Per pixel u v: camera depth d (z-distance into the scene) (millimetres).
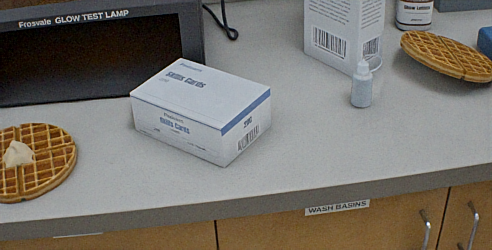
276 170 887
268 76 1090
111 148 945
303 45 1174
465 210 977
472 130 938
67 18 963
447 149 904
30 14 958
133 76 1091
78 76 1102
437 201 954
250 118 912
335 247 980
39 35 1247
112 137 968
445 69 982
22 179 877
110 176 892
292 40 1192
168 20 1263
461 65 1002
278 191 852
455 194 952
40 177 877
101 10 962
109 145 952
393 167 878
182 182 875
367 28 1029
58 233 844
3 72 1132
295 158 906
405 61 1113
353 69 1064
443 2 1257
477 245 1035
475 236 1020
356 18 1007
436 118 968
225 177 880
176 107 900
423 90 1034
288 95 1040
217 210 855
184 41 1005
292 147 927
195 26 992
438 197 950
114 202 847
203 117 877
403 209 953
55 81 1093
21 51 1195
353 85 986
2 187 861
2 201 846
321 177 870
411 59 1118
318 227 949
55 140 944
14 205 847
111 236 905
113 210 835
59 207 842
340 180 863
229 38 1195
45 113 1032
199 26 992
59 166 896
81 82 1085
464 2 1264
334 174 873
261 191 853
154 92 935
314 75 1086
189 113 886
